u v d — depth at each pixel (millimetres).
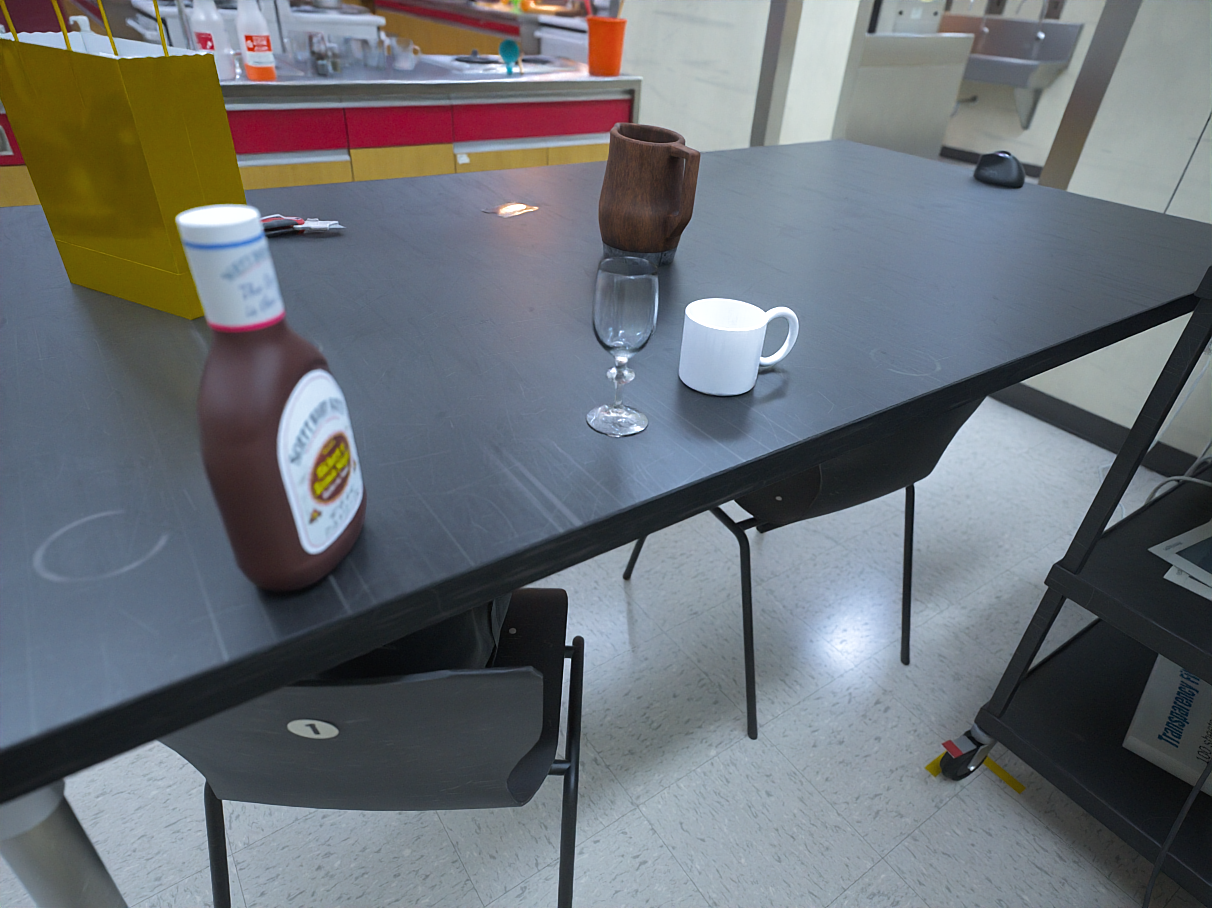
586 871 1242
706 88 3552
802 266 1144
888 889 1250
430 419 699
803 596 1827
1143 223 1473
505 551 547
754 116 3357
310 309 896
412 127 2552
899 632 1745
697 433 706
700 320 801
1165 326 2287
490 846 1268
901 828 1340
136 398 699
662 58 3741
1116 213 1531
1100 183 2324
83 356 761
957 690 1611
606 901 1205
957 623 1782
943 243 1290
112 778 1337
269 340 434
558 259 1106
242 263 407
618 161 1031
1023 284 1128
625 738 1459
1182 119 2123
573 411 727
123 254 846
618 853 1270
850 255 1204
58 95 767
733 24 3318
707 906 1208
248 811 1297
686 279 1066
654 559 1909
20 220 1095
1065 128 2360
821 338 914
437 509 585
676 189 1054
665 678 1588
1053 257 1253
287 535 463
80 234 862
